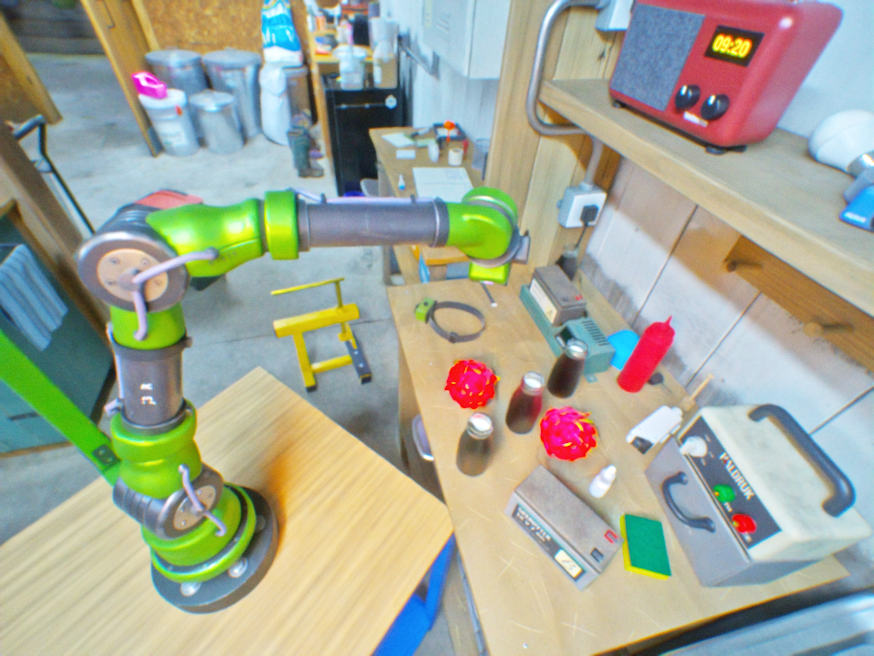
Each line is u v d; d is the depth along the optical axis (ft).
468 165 5.525
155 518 1.485
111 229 1.011
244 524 1.922
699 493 2.005
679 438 2.129
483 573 2.035
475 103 5.937
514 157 3.026
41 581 2.024
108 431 5.688
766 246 1.437
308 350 6.930
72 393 5.212
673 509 1.984
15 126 13.447
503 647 1.828
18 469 5.270
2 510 4.915
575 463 2.488
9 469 5.268
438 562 2.728
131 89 11.269
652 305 3.148
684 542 2.123
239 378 6.441
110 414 1.399
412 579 2.076
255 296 7.884
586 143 3.090
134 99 11.351
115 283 1.056
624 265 3.389
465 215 1.289
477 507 2.271
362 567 2.106
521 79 2.662
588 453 2.540
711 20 1.677
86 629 1.895
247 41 13.494
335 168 10.164
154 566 1.946
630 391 2.882
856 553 2.098
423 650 4.087
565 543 1.908
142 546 2.140
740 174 1.662
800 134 2.055
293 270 8.532
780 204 1.474
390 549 2.173
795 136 2.020
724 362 2.620
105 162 11.902
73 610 1.944
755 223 1.462
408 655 3.707
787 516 1.605
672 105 1.896
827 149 1.689
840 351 2.018
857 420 1.999
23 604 1.959
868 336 1.853
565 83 2.642
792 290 2.113
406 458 5.576
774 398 2.350
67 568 2.064
